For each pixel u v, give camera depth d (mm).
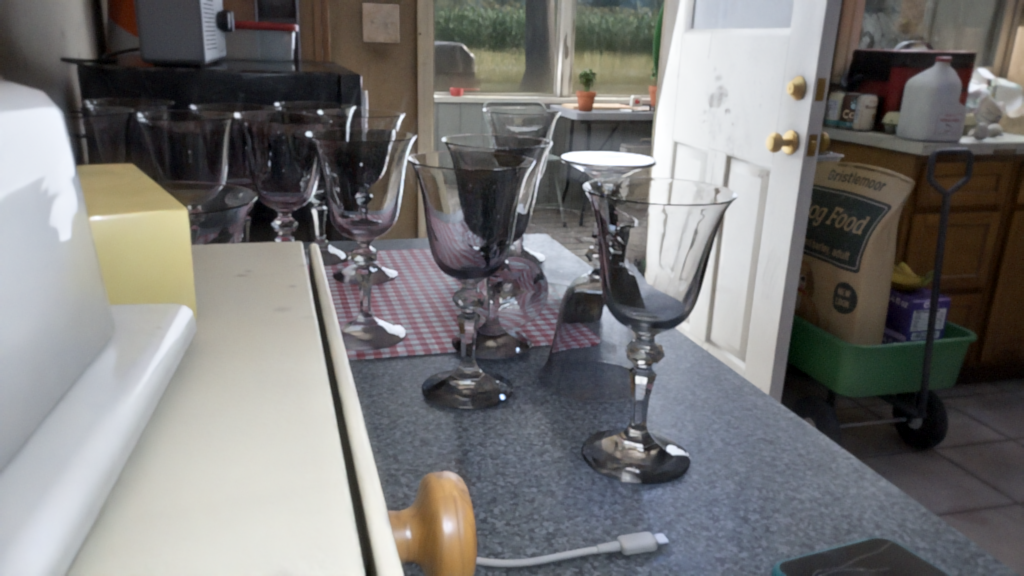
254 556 128
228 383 189
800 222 2173
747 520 446
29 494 121
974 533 2090
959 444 2555
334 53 2523
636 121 5251
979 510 2195
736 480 486
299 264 286
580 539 423
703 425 554
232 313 235
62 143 162
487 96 5491
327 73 1089
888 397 2347
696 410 577
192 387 186
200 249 301
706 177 2583
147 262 216
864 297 2243
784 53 2168
